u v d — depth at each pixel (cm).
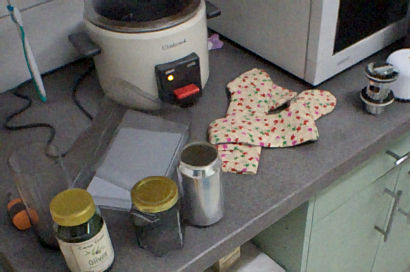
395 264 161.4
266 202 83.6
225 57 113.6
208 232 79.6
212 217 78.5
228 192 85.4
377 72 92.6
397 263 162.2
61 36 108.1
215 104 102.0
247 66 111.0
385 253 148.3
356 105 100.7
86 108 102.0
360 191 112.3
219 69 110.4
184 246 77.8
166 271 74.8
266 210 82.5
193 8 91.1
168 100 95.8
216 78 108.1
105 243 71.2
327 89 104.5
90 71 110.7
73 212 65.7
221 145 91.0
